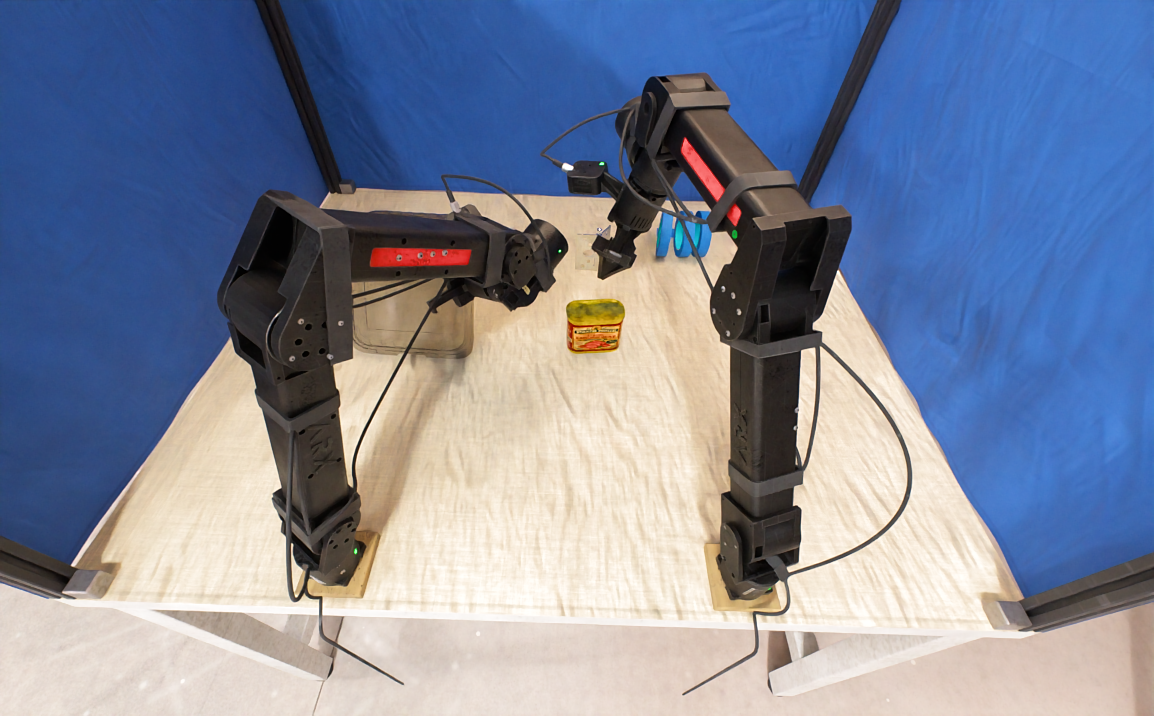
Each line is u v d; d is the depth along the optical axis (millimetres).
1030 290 619
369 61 1004
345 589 580
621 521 661
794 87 1021
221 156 838
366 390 798
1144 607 1341
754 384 446
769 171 419
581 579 609
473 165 1173
